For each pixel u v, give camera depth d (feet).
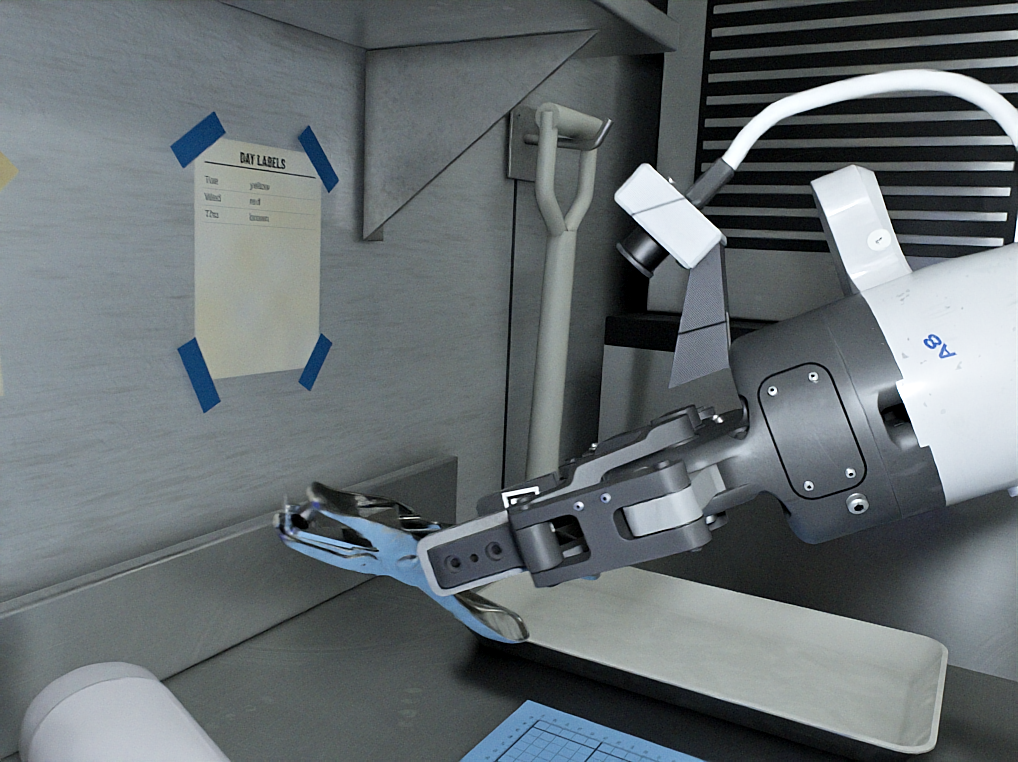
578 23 2.199
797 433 0.854
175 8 2.065
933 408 0.814
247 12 2.250
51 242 1.872
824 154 3.714
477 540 0.952
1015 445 0.810
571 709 2.130
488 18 2.188
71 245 1.912
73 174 1.896
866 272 0.965
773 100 3.786
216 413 2.325
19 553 1.895
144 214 2.061
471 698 2.162
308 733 1.980
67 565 1.999
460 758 1.910
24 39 1.769
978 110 3.400
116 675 1.708
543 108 3.212
